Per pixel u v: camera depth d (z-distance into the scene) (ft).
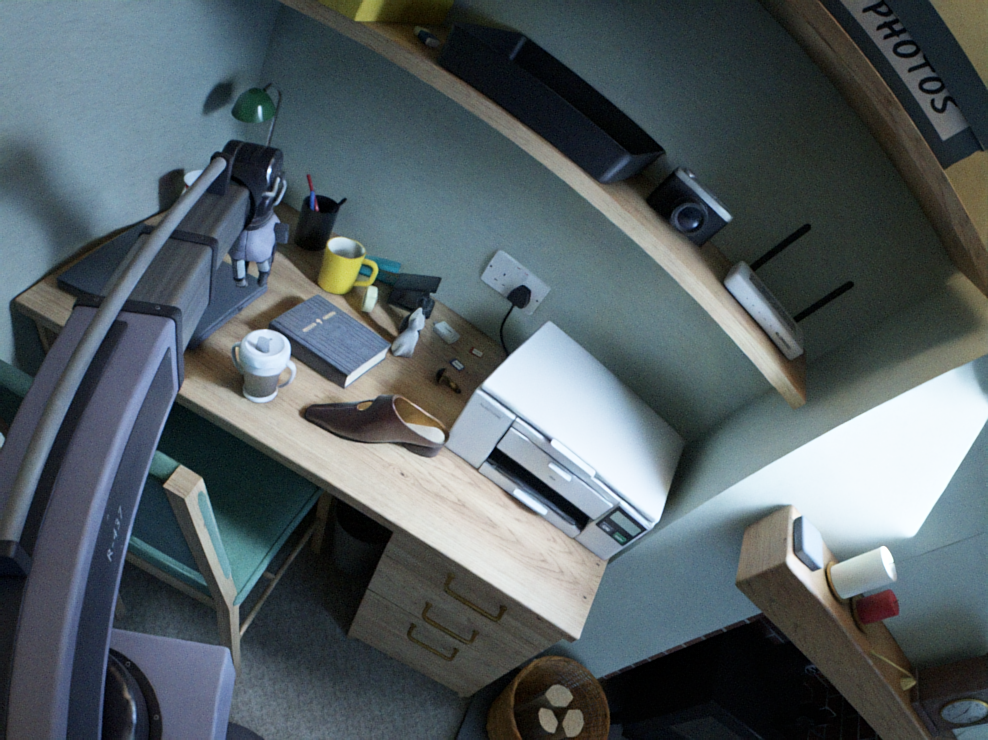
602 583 3.842
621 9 0.872
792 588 2.638
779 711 5.476
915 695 3.513
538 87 0.993
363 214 1.983
